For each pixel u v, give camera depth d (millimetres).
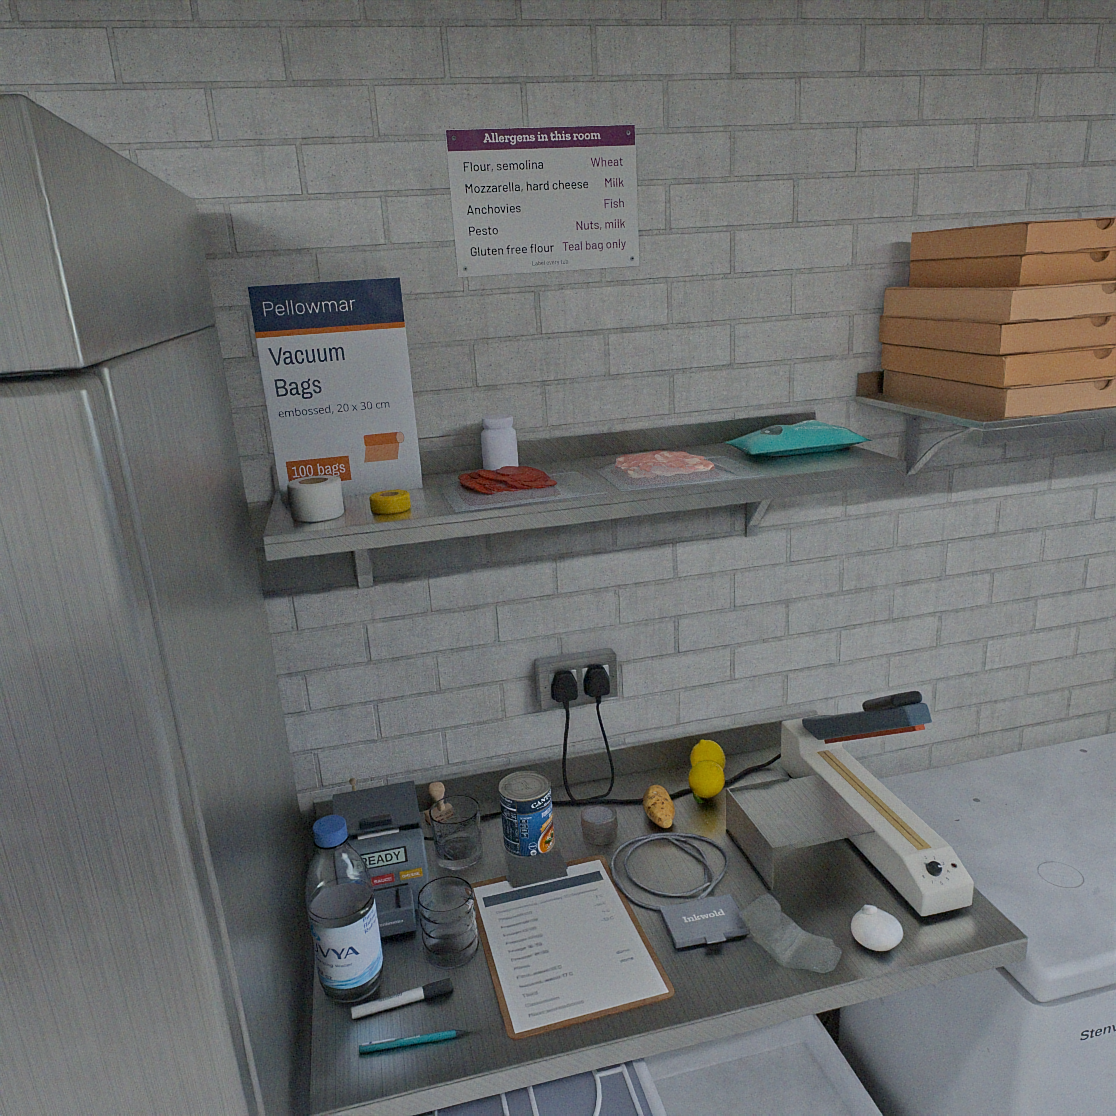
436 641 1557
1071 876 1433
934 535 1736
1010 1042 1331
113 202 752
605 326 1468
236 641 1094
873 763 1863
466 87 1318
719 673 1711
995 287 1308
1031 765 1744
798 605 1709
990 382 1313
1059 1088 1327
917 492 1699
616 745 1696
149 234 886
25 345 595
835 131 1465
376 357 1299
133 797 698
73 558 637
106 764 685
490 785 1645
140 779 695
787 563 1677
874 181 1504
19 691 654
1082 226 1269
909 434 1652
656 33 1358
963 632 1820
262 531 1433
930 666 1825
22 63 1185
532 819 1460
